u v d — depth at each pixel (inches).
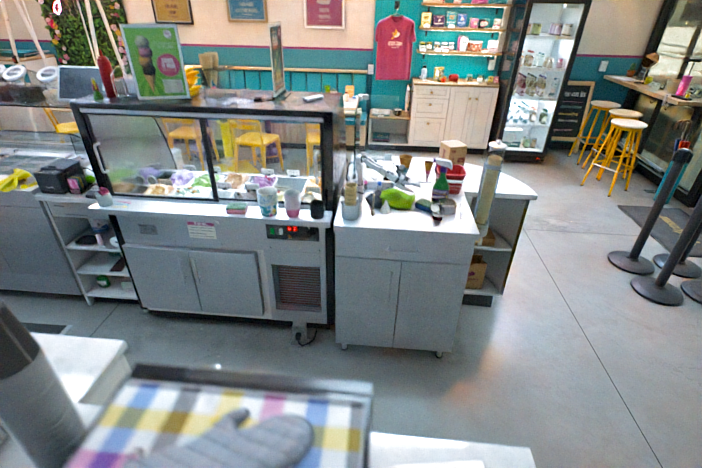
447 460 33.81
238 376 28.38
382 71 191.46
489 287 103.83
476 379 84.12
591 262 122.61
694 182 154.24
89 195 82.89
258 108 67.33
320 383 27.97
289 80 207.86
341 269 75.65
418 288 76.31
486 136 199.66
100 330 94.75
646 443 72.44
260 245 82.11
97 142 73.39
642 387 82.99
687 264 119.40
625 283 113.68
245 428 23.00
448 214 73.46
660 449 71.51
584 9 159.96
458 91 189.66
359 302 79.61
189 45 206.81
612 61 192.31
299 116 67.12
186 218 74.62
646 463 69.29
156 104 68.70
